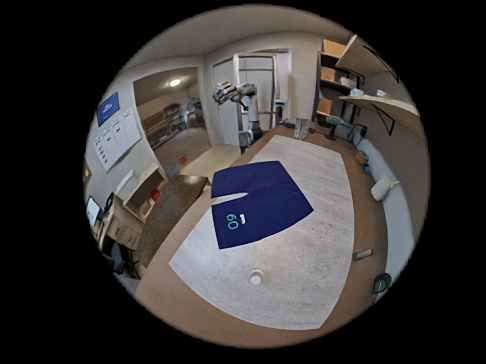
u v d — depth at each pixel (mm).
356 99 281
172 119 3625
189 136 3361
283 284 126
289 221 235
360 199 255
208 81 1372
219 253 181
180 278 111
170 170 1501
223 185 328
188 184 955
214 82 1380
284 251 185
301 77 861
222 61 978
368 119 375
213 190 314
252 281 101
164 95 2468
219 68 1117
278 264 163
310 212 248
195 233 211
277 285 126
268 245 198
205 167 1853
